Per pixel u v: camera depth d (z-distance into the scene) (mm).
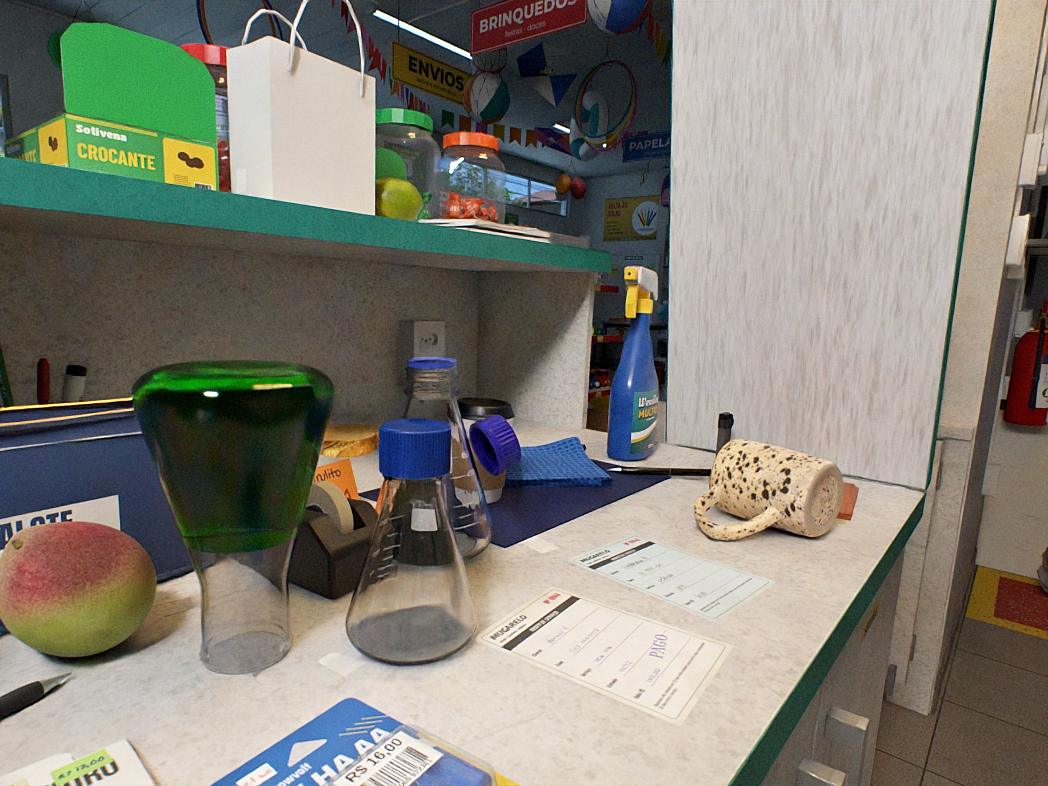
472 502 527
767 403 903
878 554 586
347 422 1024
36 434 395
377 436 915
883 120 737
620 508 689
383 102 6379
